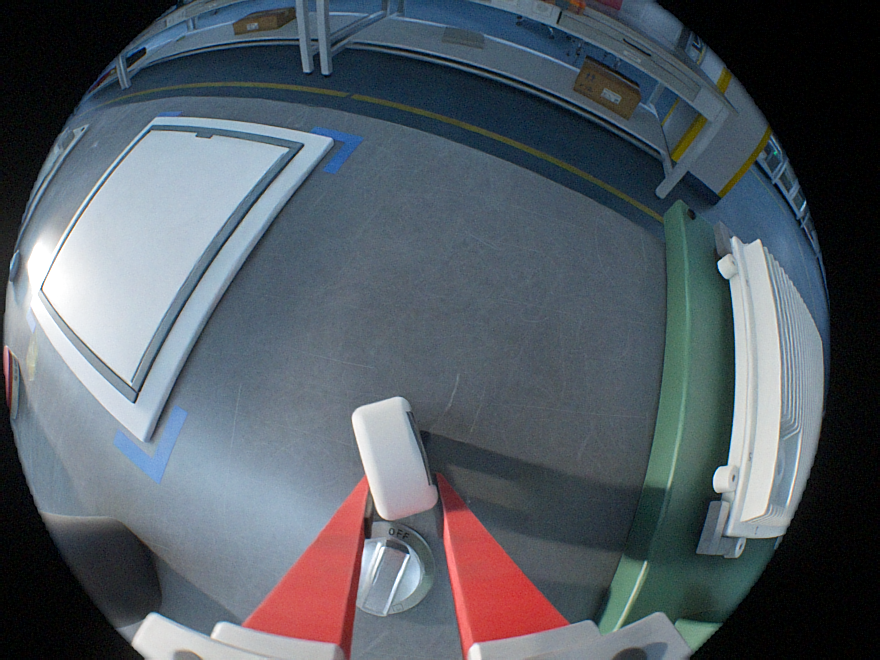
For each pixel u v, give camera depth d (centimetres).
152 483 16.0
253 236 21.2
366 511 10.8
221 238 20.5
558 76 154.2
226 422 17.9
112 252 19.7
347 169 24.7
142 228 20.5
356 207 23.5
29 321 17.5
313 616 5.8
